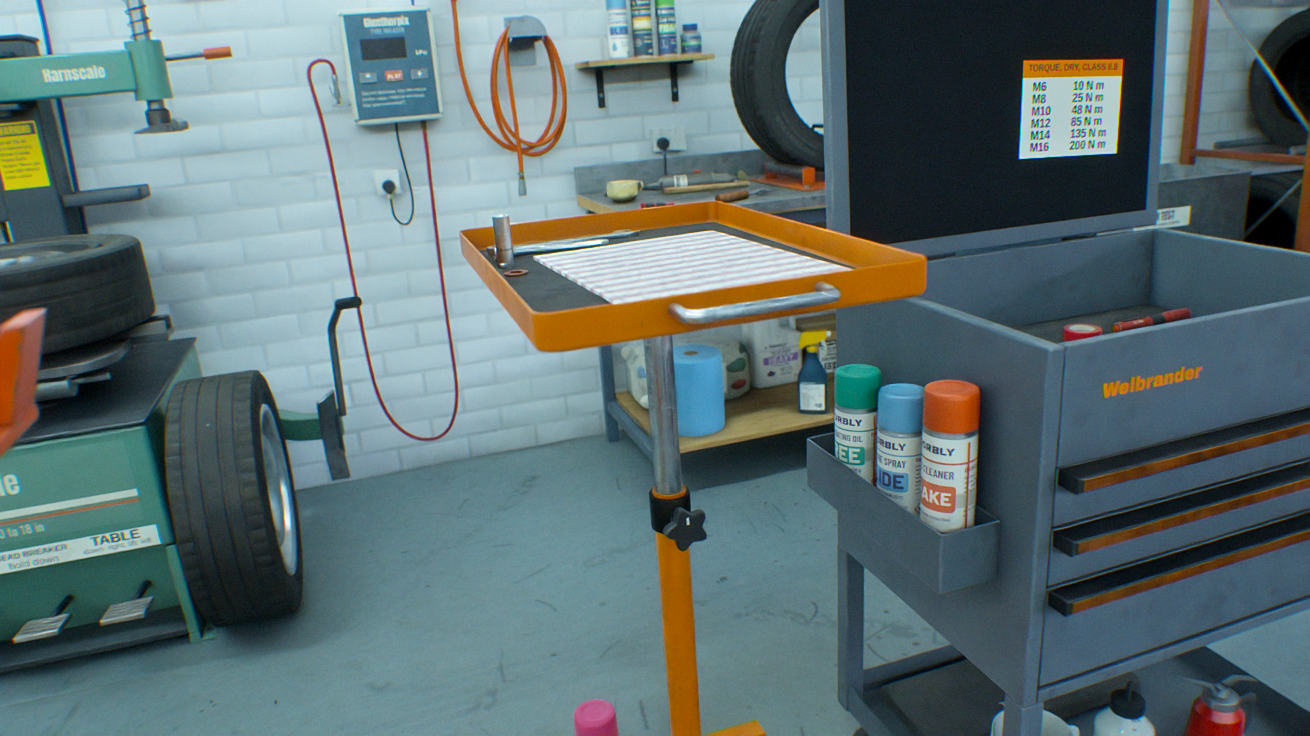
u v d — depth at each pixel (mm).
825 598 2189
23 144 2315
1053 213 1471
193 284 2746
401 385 3037
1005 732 1129
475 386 3121
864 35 1293
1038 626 1057
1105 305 1540
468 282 3016
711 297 780
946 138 1375
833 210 1345
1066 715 1497
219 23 2580
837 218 1350
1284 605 1212
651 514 1129
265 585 2038
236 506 1962
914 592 1291
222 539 1958
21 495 1962
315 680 2009
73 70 2253
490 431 3183
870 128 1331
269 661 2089
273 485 2360
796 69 3179
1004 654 1107
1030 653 1066
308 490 3010
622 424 3023
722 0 3031
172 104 2599
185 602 2143
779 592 2229
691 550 2459
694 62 3056
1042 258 1470
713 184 2711
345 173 2801
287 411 2706
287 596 2104
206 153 2662
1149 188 1525
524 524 2673
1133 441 1025
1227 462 1091
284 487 2460
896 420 1147
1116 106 1461
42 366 1983
